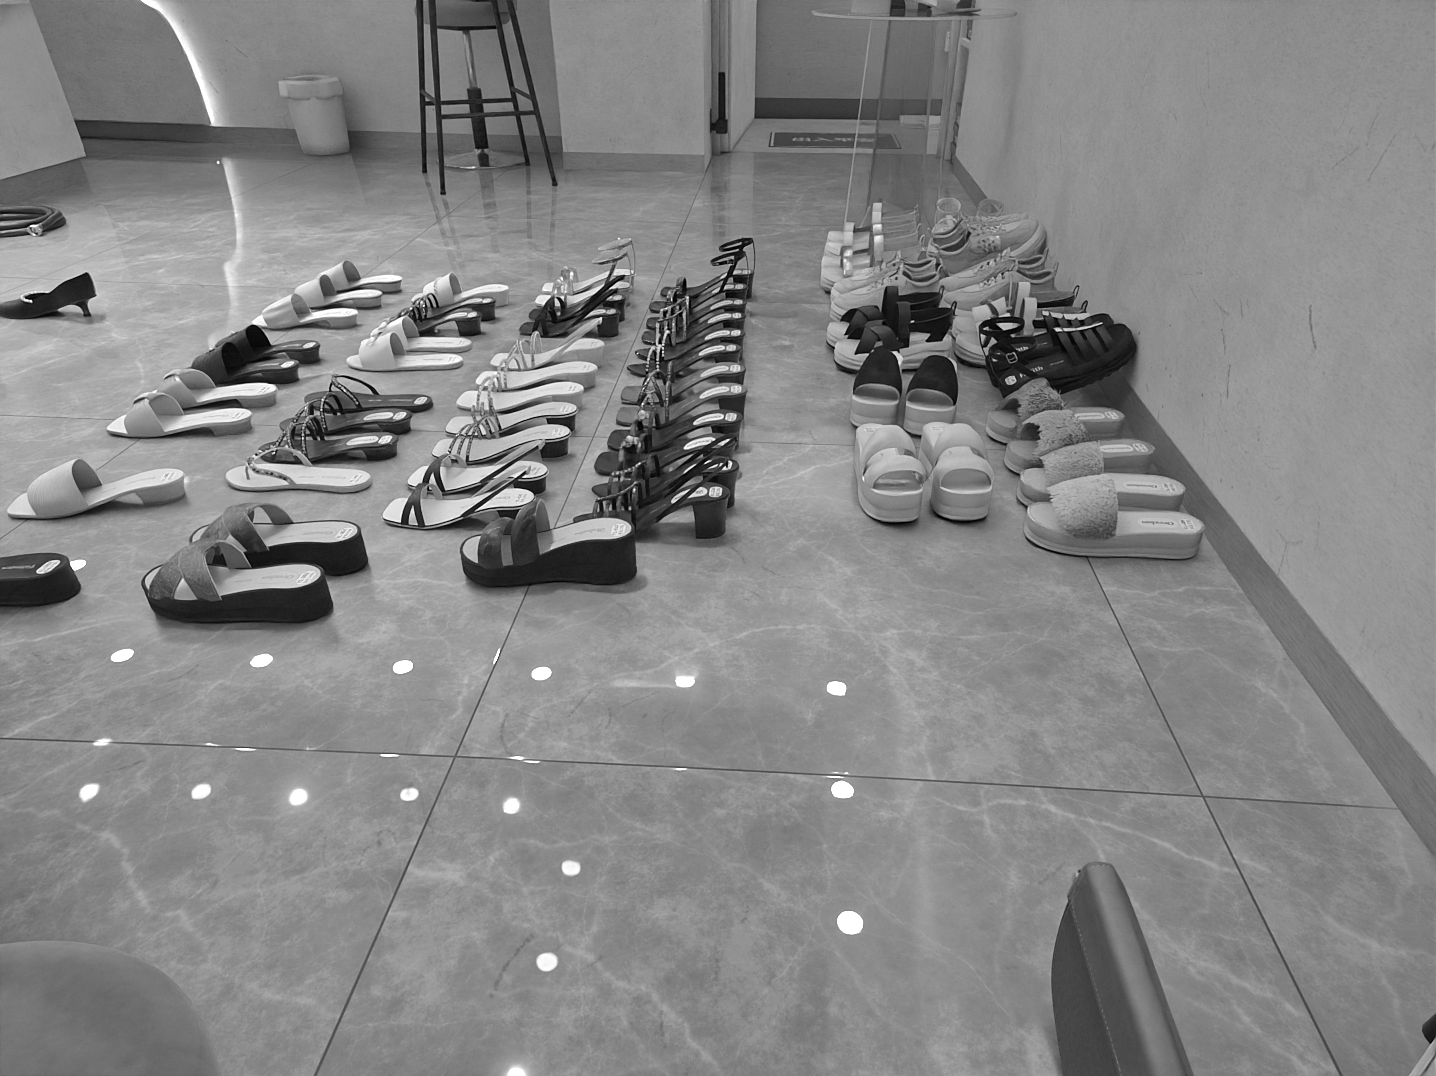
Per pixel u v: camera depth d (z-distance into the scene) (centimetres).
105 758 102.0
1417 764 94.4
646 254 272.4
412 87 398.0
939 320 191.6
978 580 131.2
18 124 313.0
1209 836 93.6
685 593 128.1
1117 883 69.5
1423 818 93.4
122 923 85.0
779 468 159.5
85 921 85.2
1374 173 105.6
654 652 117.3
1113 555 136.0
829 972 80.8
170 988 55.0
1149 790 98.5
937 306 202.7
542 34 384.1
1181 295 153.9
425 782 98.9
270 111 407.2
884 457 143.3
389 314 225.7
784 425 174.2
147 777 99.6
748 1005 78.2
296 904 86.4
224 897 87.1
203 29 392.2
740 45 413.8
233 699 109.8
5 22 307.8
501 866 89.9
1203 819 95.4
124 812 95.7
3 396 182.4
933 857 91.0
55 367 195.0
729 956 82.0
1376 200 105.0
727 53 388.0
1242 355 132.8
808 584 130.1
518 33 326.4
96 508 146.8
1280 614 119.8
